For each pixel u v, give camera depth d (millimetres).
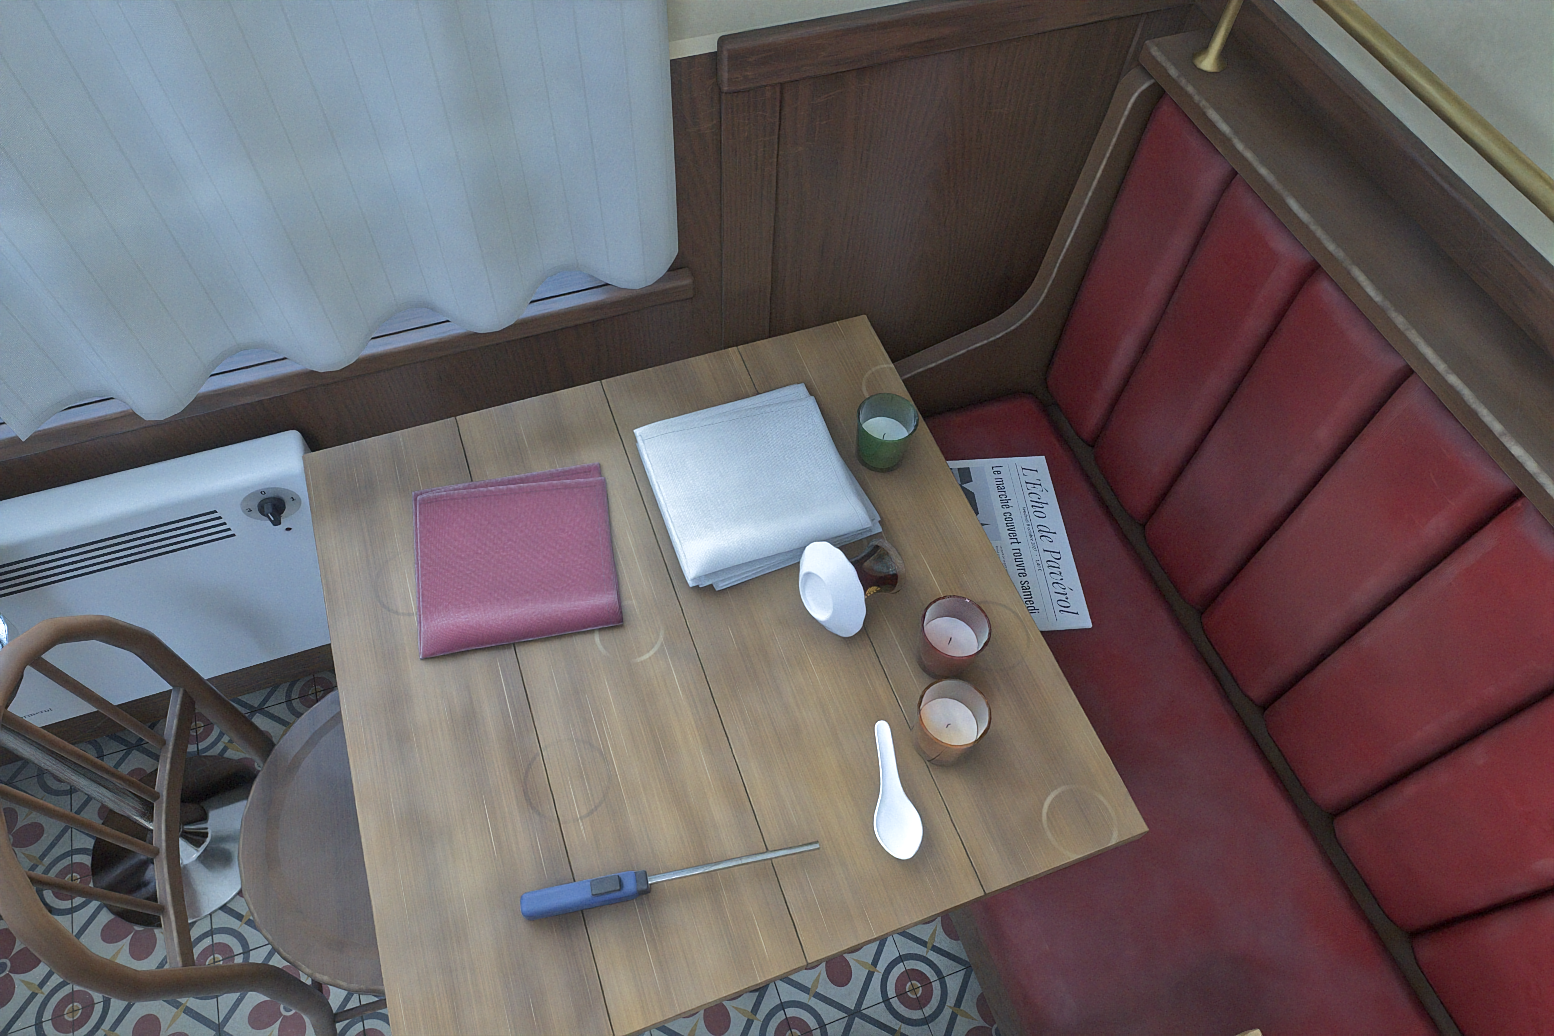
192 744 1743
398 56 883
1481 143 883
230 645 1516
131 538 1258
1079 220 1366
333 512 1123
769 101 1164
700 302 1406
